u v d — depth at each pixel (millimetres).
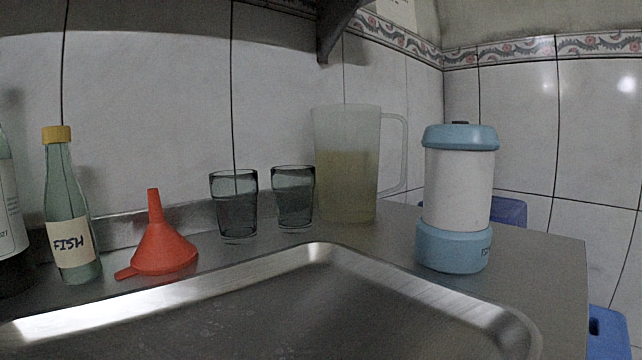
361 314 186
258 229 389
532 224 642
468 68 736
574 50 464
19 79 195
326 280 239
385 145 641
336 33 424
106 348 130
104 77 267
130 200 314
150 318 171
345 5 395
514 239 298
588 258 506
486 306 153
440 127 224
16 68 189
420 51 699
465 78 749
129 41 278
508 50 615
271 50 416
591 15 399
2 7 154
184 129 350
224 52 367
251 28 386
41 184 233
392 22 606
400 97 660
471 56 713
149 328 159
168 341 149
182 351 142
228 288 219
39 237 227
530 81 588
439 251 234
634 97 366
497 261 247
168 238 262
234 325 173
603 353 287
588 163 494
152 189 257
